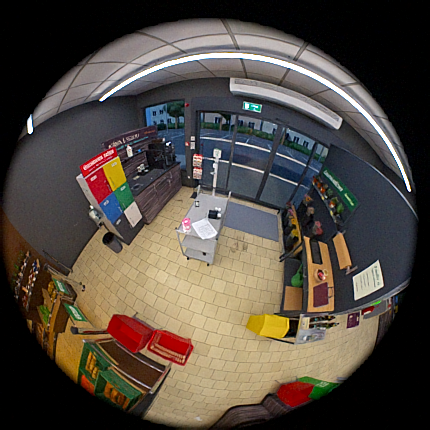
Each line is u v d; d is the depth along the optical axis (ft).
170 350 3.039
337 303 2.146
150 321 4.163
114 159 3.889
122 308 4.271
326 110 1.975
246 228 8.379
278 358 2.664
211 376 2.310
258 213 9.502
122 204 5.406
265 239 7.841
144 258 6.456
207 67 2.240
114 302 4.363
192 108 5.734
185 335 3.929
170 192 9.290
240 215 9.212
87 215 6.098
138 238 7.333
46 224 2.545
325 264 3.610
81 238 5.784
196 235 4.270
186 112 6.051
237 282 5.908
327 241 4.335
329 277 3.167
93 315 3.342
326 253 3.987
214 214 4.722
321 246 4.266
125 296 4.768
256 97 3.858
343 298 1.966
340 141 3.258
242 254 7.051
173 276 5.951
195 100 5.193
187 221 4.085
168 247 7.100
